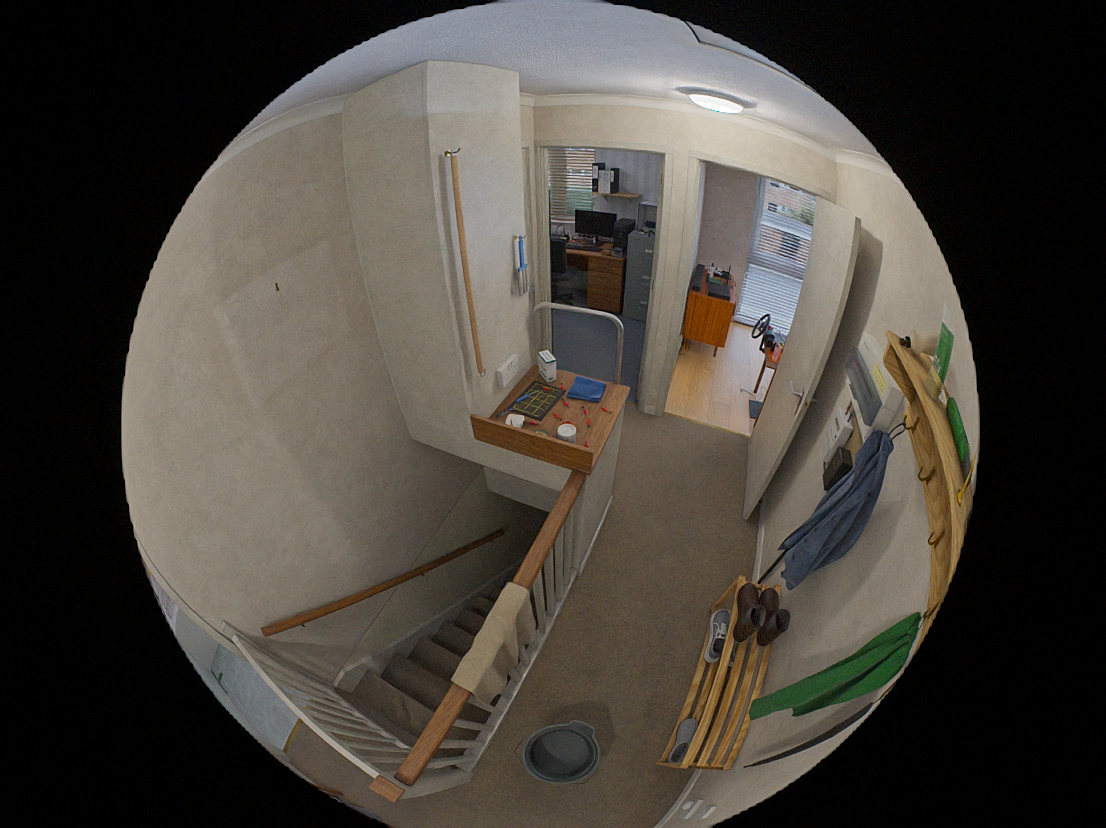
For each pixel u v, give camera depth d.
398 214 1.016
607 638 1.776
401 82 0.659
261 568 1.059
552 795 1.098
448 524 2.417
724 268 3.958
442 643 2.457
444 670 2.129
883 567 0.684
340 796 0.731
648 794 1.048
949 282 0.325
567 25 0.396
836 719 0.452
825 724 0.493
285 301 0.970
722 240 3.743
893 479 0.781
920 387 0.479
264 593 1.069
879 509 0.829
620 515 2.360
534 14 0.302
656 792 1.051
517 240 1.451
